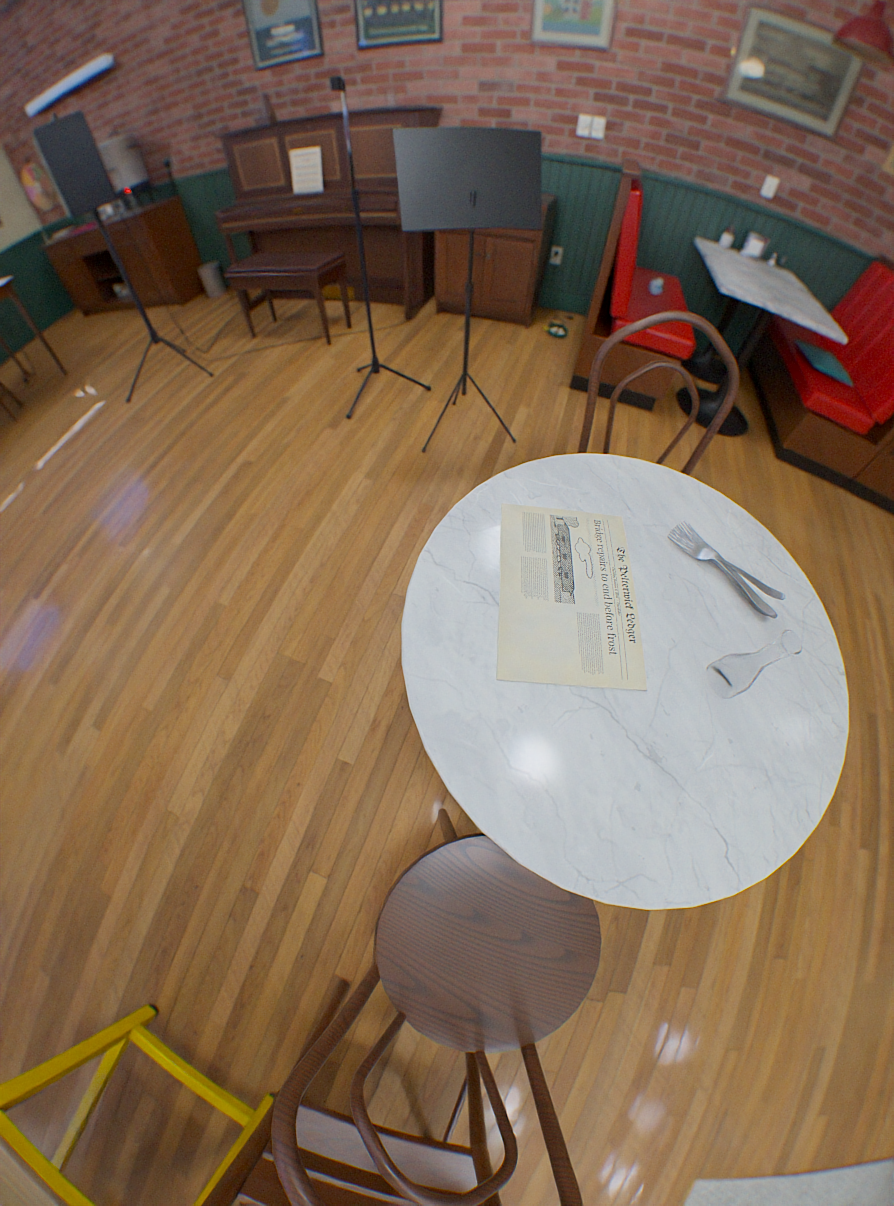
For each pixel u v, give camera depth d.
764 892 0.909
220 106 1.585
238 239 2.568
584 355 1.769
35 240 2.523
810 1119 0.522
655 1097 0.659
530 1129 0.647
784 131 0.994
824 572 1.436
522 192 0.939
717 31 0.724
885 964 0.719
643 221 1.755
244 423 1.891
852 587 1.399
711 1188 0.472
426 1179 0.360
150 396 2.112
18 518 1.684
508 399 1.926
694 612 0.523
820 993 0.726
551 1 0.845
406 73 1.343
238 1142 0.492
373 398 1.942
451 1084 0.724
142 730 1.181
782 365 1.726
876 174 0.906
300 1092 0.278
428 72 1.321
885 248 1.173
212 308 2.742
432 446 1.752
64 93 1.285
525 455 1.722
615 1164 0.566
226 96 1.521
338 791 1.108
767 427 1.896
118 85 1.357
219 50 1.225
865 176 0.947
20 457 1.959
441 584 0.548
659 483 0.639
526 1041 0.485
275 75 1.397
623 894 0.368
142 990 0.806
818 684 0.465
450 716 0.467
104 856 0.985
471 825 1.062
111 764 1.123
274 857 1.018
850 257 1.328
